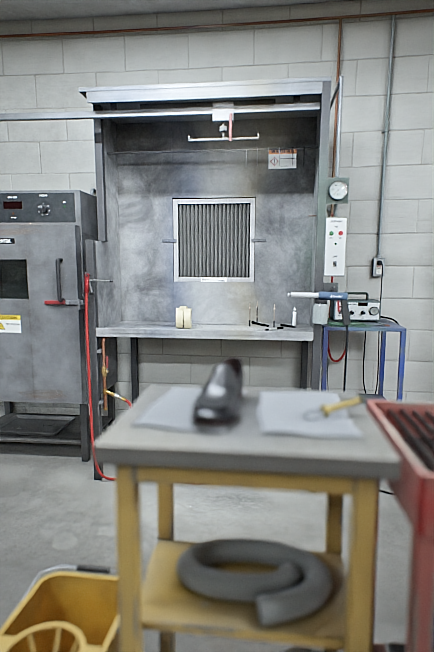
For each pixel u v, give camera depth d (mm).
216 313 2794
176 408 1062
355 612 876
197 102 2338
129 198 2757
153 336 2346
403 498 880
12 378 2616
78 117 2286
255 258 2719
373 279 2903
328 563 1167
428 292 2877
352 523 861
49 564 1809
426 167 2777
